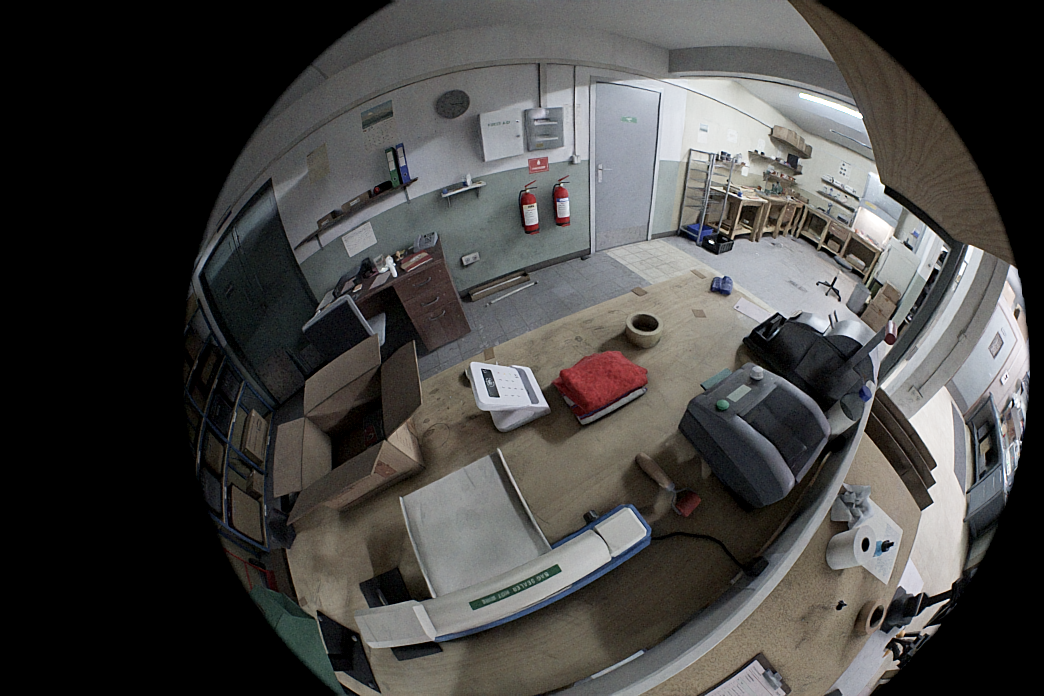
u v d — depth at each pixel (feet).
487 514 1.175
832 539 1.284
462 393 1.958
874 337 1.217
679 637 0.818
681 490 1.462
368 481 1.198
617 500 1.476
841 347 1.552
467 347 6.296
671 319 2.604
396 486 1.386
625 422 1.839
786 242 13.191
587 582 1.012
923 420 4.482
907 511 1.182
